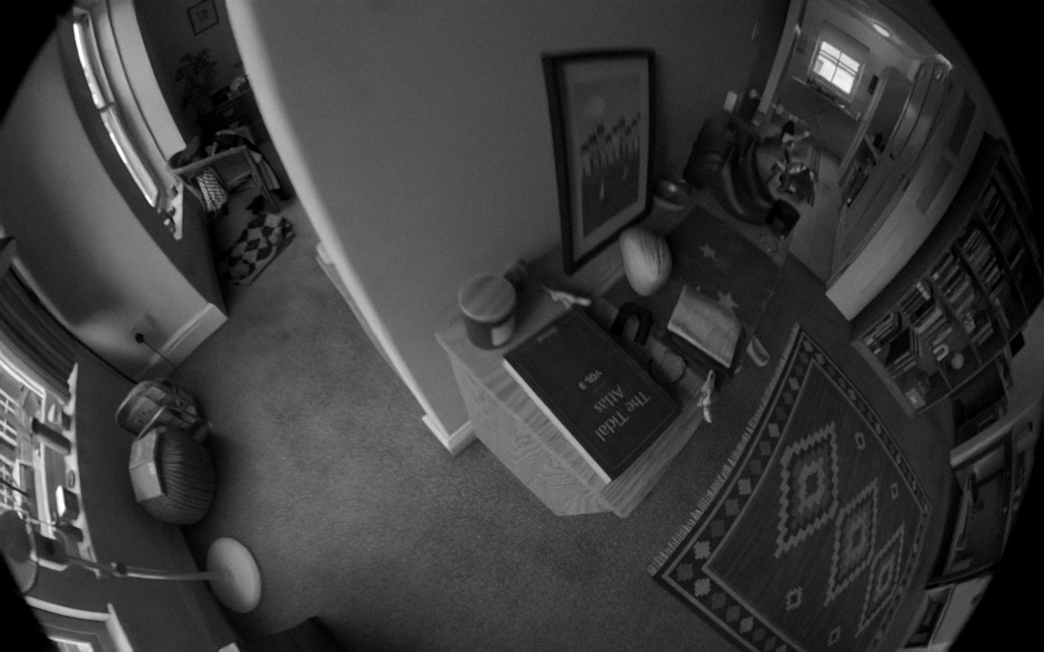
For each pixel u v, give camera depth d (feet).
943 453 2.757
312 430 4.030
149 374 3.983
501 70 1.029
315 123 0.745
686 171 2.539
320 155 0.831
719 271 2.034
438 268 1.619
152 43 2.669
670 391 1.607
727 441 3.863
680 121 2.387
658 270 1.754
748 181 2.437
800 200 2.421
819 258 5.837
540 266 2.036
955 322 2.234
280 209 6.644
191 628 1.745
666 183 2.429
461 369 2.001
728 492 3.486
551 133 1.358
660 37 1.386
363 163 0.961
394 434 4.040
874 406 3.831
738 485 3.517
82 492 1.375
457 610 2.936
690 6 1.271
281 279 5.445
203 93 5.027
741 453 3.751
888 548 2.288
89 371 2.584
